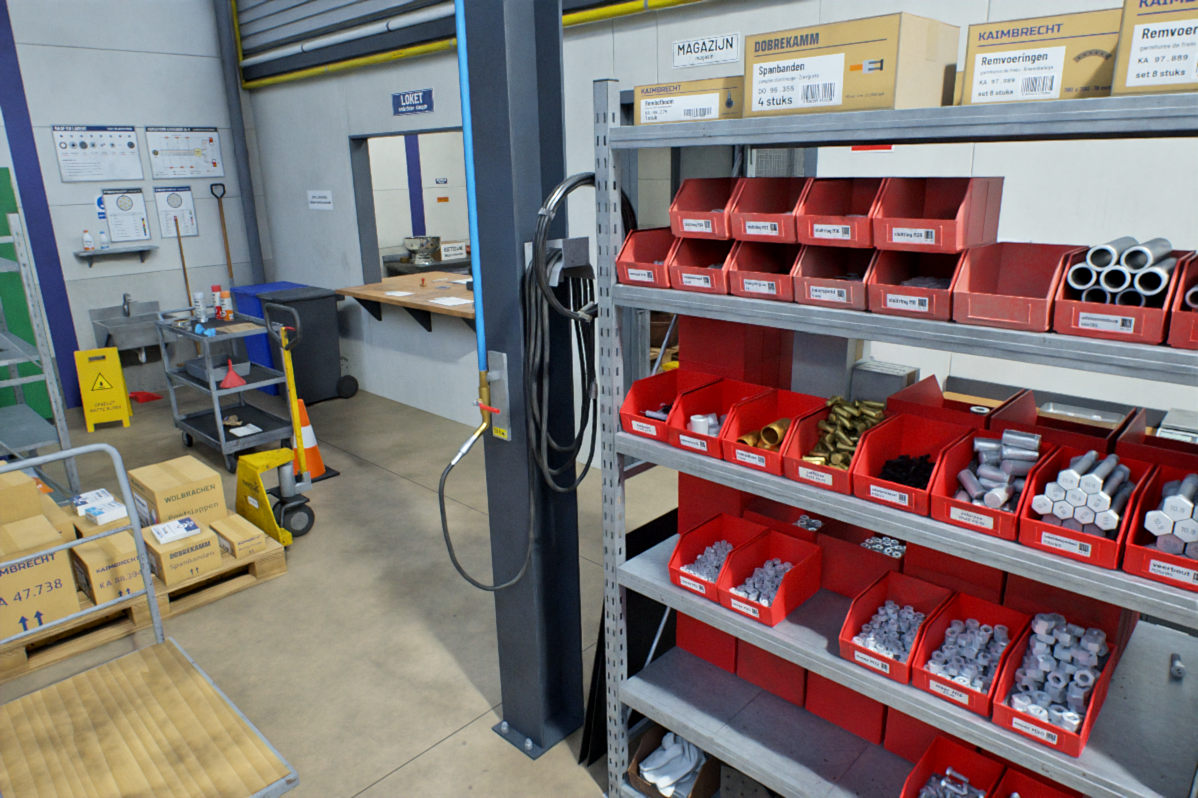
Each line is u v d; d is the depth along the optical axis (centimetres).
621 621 215.0
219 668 300.8
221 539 364.8
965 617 169.9
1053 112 116.3
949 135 127.2
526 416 221.2
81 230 627.8
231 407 568.4
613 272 186.2
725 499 210.3
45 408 593.6
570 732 262.0
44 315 620.0
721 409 201.5
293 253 714.0
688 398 189.5
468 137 200.1
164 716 239.3
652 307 179.5
